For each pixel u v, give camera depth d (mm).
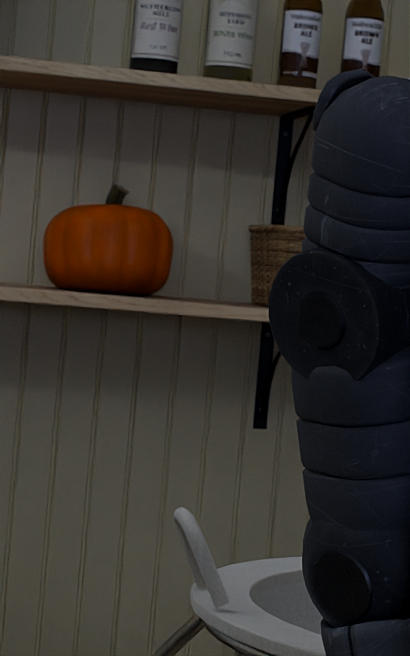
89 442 2838
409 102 246
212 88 2559
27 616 2835
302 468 2902
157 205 2837
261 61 2855
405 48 2896
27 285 2739
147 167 2831
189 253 2850
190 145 2841
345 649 261
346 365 254
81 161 2813
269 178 2867
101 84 2593
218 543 2884
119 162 2824
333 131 249
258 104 2693
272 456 2892
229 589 590
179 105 2829
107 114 2815
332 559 261
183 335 2856
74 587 2846
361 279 249
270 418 2888
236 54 2598
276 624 539
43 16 2789
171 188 2840
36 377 2817
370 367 252
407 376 254
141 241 2593
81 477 2839
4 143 2791
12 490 2820
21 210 2799
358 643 259
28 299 2528
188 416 2864
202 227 2852
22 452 2820
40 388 2819
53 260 2624
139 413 2850
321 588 264
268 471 2892
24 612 2834
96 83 2584
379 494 257
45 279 2812
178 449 2864
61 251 2616
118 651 2864
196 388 2864
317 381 258
